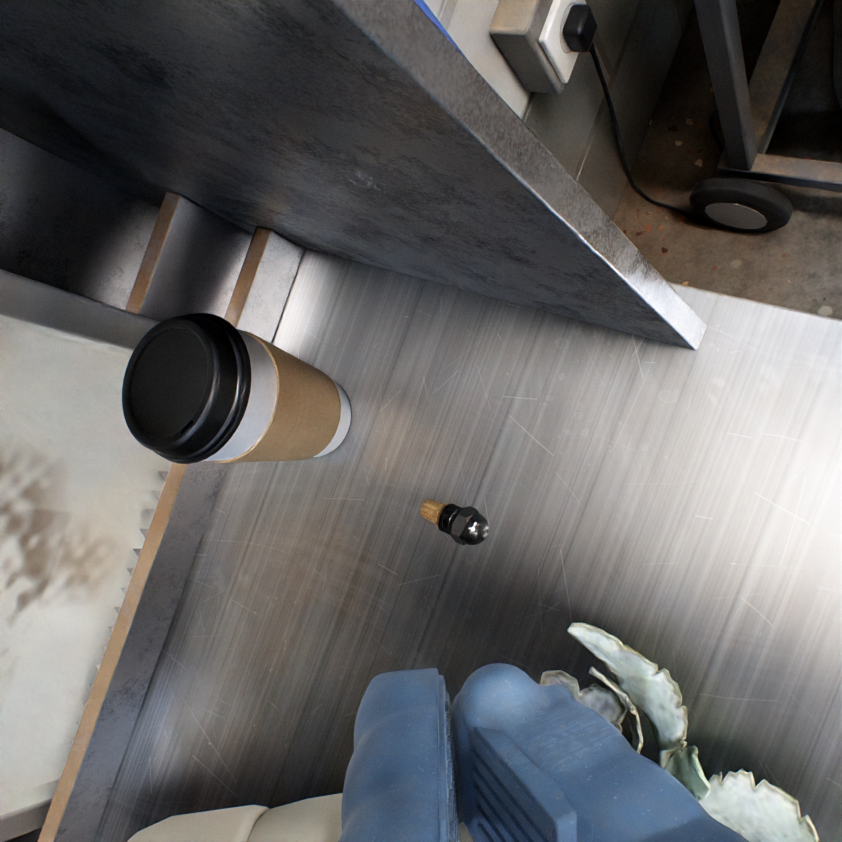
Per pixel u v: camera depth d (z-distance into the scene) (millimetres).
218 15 143
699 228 1200
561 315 336
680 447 303
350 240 337
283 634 385
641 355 316
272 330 413
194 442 291
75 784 402
